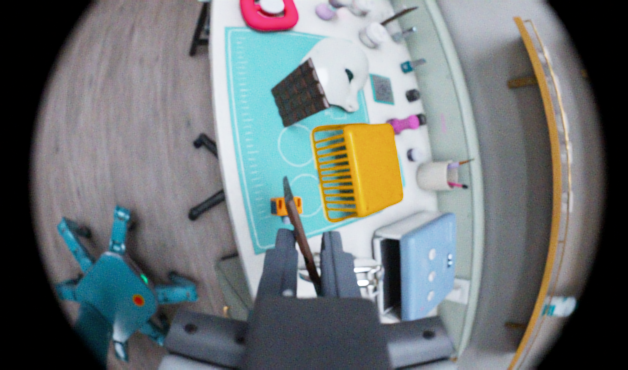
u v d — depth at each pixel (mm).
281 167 387
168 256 893
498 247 540
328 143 437
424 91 595
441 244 460
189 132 974
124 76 776
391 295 504
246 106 357
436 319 71
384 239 490
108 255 550
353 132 361
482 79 507
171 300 685
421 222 481
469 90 550
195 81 982
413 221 500
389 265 499
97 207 713
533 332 385
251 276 351
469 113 533
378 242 466
